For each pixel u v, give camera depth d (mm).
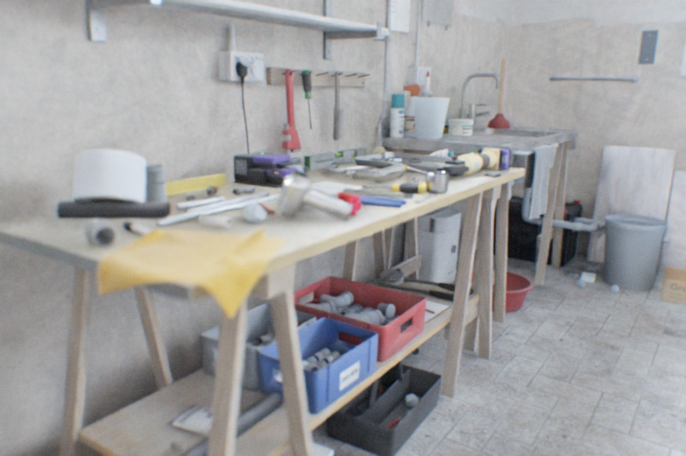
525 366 2347
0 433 1399
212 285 897
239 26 1858
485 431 1898
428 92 2851
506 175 2064
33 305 1422
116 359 1649
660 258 3600
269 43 1986
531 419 1971
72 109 1432
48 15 1350
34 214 1391
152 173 1477
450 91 3278
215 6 1537
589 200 3889
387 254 2692
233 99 1883
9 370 1395
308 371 1430
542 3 3828
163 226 1245
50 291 1453
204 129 1798
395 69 2727
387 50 2498
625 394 2143
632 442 1852
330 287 2154
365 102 2550
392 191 1705
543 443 1839
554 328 2725
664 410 2040
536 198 2472
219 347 1097
